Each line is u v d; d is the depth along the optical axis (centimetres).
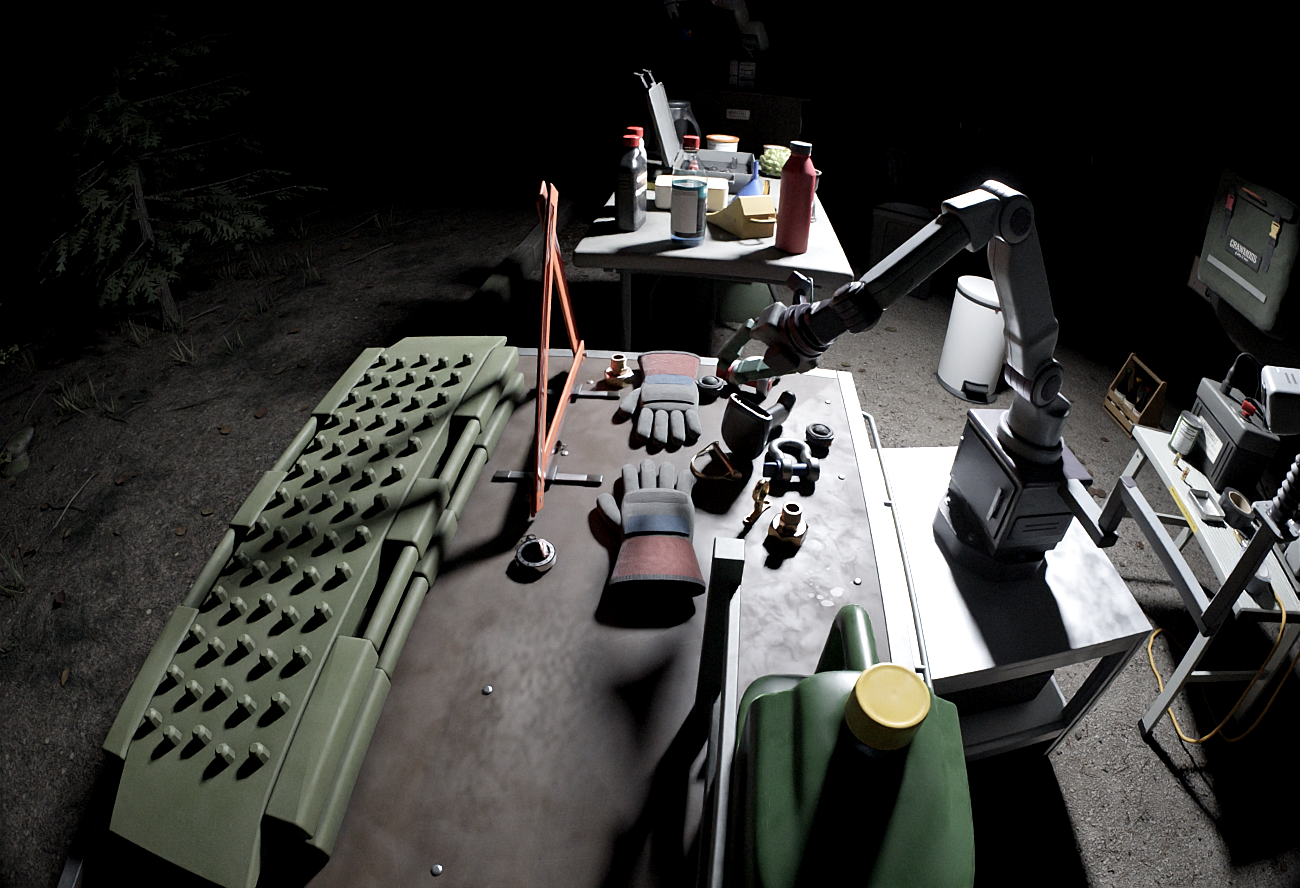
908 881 31.6
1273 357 133.2
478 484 94.9
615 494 93.5
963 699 113.5
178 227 241.8
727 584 52.9
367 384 100.5
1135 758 123.2
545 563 81.9
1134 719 131.2
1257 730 122.1
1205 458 126.7
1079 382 256.3
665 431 101.3
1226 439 117.0
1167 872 100.2
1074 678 141.9
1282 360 129.0
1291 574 99.2
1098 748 126.7
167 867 49.2
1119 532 182.0
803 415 108.9
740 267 129.3
